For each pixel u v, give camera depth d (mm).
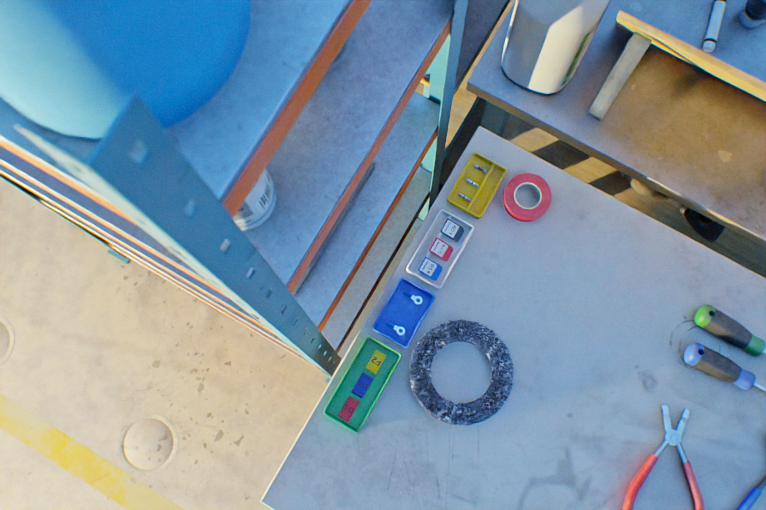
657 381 1169
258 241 861
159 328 2049
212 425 1994
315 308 1188
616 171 1907
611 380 1170
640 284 1201
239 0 530
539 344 1182
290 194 872
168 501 1954
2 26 393
